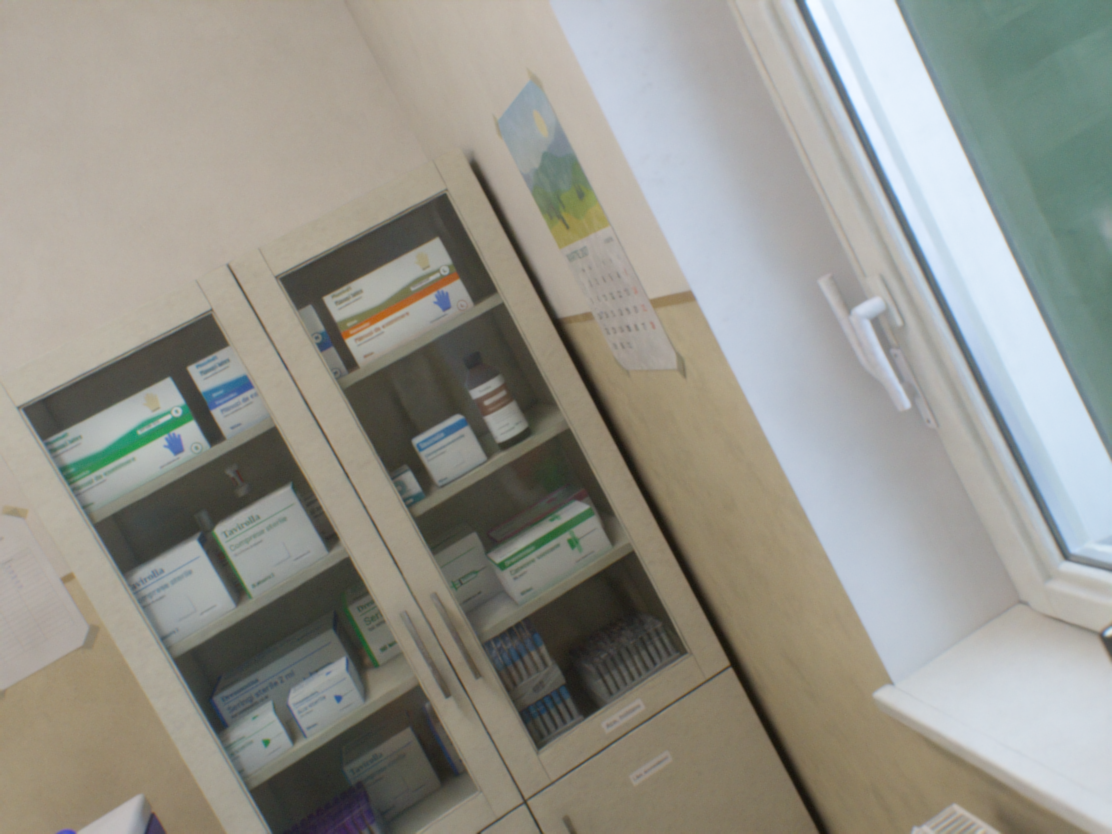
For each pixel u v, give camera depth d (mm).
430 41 1887
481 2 1539
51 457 1836
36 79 2229
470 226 1977
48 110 2234
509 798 2005
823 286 1363
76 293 2248
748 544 1684
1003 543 1373
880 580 1416
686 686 2078
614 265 1581
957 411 1317
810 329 1391
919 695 1369
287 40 2333
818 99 1271
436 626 1972
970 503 1443
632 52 1335
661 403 1721
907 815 1656
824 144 1278
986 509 1367
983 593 1448
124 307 2268
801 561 1503
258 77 2321
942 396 1323
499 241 1989
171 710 1876
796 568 1537
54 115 2236
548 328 2011
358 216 1933
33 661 2239
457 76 1842
